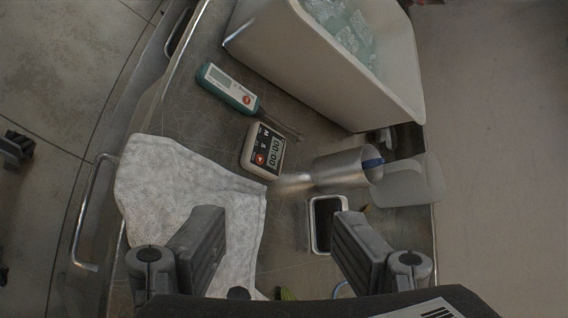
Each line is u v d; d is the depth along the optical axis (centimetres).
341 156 51.4
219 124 39.9
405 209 72.5
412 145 81.3
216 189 35.3
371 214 64.5
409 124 85.4
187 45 38.9
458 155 75.7
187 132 35.0
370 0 72.8
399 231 70.1
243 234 34.5
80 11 84.3
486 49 87.2
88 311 21.1
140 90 81.9
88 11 87.5
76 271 45.9
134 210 23.4
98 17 91.2
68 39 78.4
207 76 38.7
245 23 41.6
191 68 38.5
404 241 68.0
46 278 47.5
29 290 41.2
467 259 60.6
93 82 84.6
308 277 42.8
